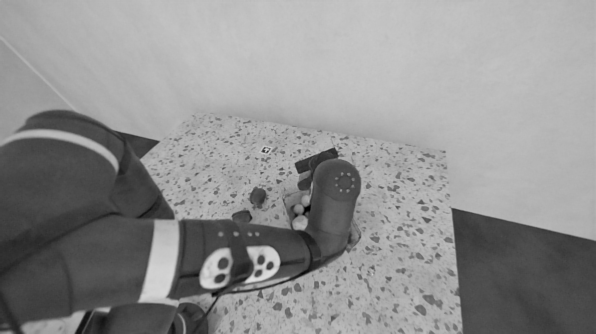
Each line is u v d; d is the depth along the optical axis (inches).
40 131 8.71
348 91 50.98
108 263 7.45
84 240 7.32
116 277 7.53
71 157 8.70
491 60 36.79
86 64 82.25
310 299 29.12
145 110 91.67
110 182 10.22
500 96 40.26
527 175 50.02
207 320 28.15
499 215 62.51
